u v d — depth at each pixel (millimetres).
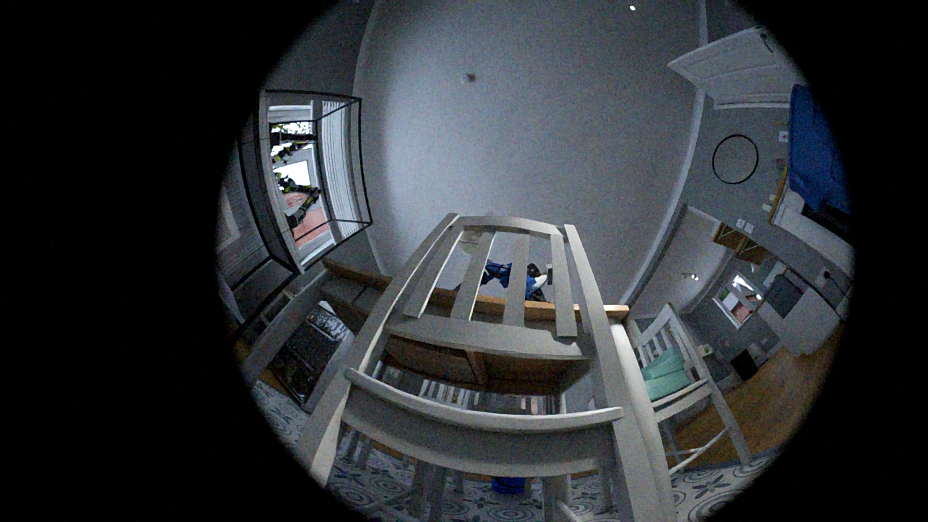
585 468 81
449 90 1212
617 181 1807
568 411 2606
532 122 1476
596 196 1911
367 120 1186
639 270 2521
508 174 1769
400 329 186
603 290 2744
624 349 369
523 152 1646
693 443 386
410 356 480
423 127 1399
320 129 655
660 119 1356
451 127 1445
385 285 393
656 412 303
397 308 223
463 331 204
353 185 1508
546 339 220
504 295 2743
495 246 2249
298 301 204
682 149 1514
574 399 2852
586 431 121
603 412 134
